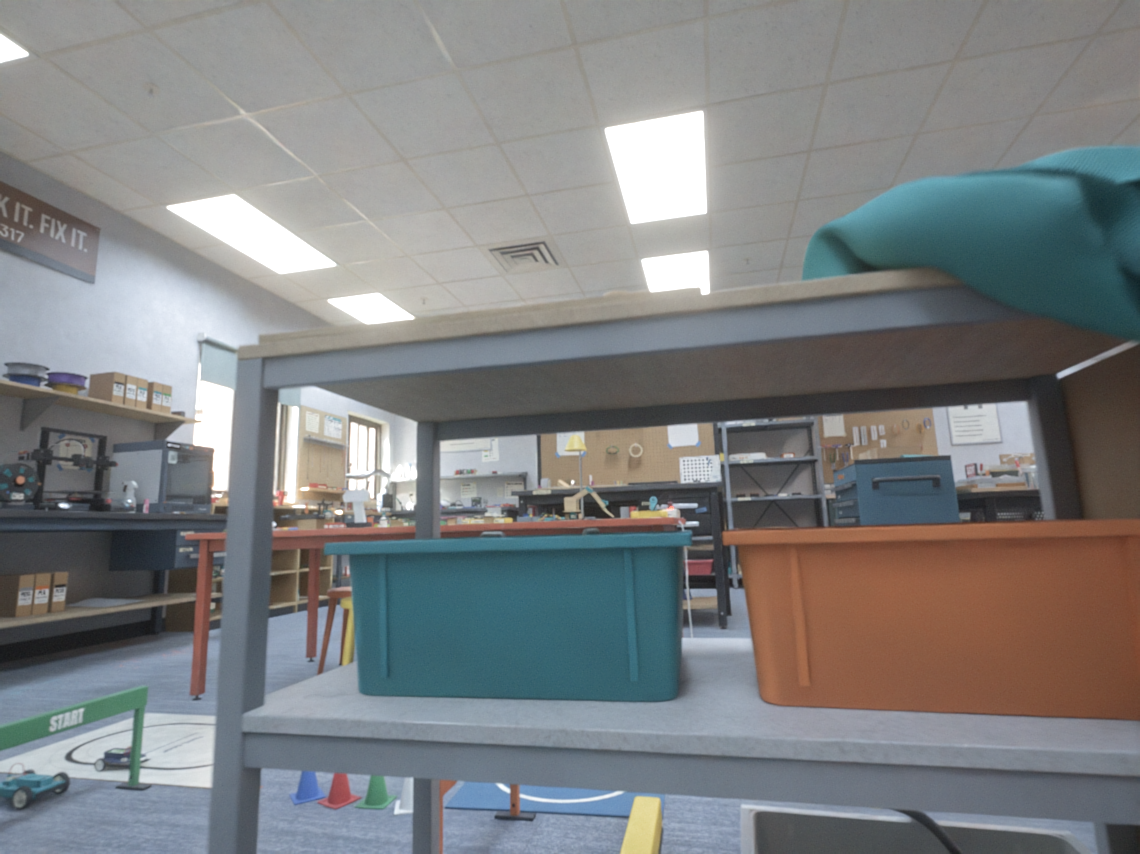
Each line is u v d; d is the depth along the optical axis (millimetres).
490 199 4297
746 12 2796
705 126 3565
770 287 511
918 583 513
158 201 4192
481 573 599
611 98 3327
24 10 2668
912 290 489
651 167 3963
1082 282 400
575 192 4242
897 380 807
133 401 4036
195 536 2547
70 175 3867
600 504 2297
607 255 5233
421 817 898
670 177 4083
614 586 573
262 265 5219
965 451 6324
